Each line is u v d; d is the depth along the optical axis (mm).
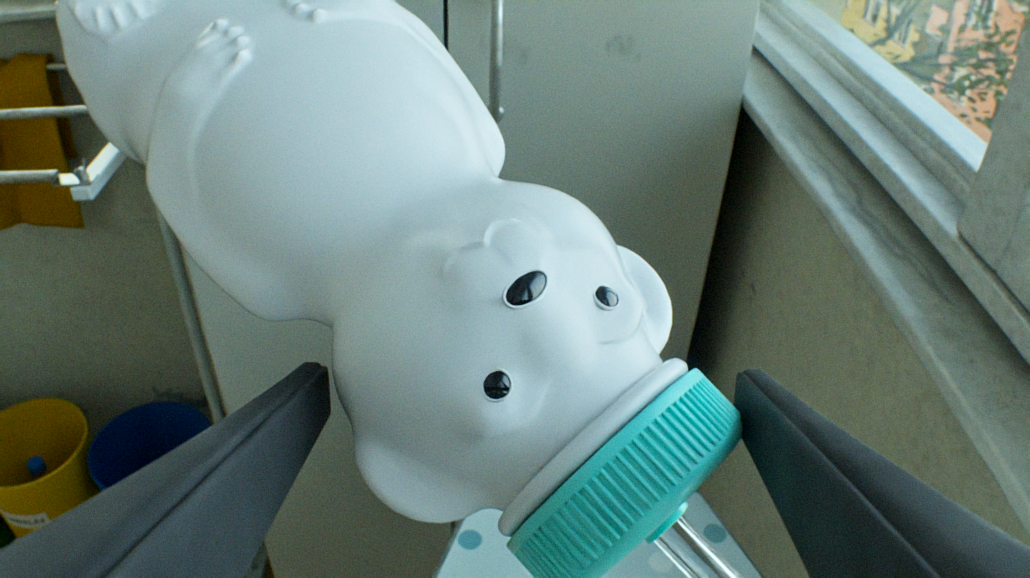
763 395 112
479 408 105
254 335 912
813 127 698
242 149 118
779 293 793
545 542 106
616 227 842
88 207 1220
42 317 1353
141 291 1327
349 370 113
